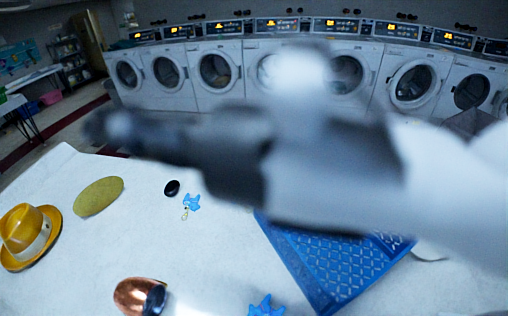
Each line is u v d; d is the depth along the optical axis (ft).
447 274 1.332
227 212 2.083
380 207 0.295
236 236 1.857
